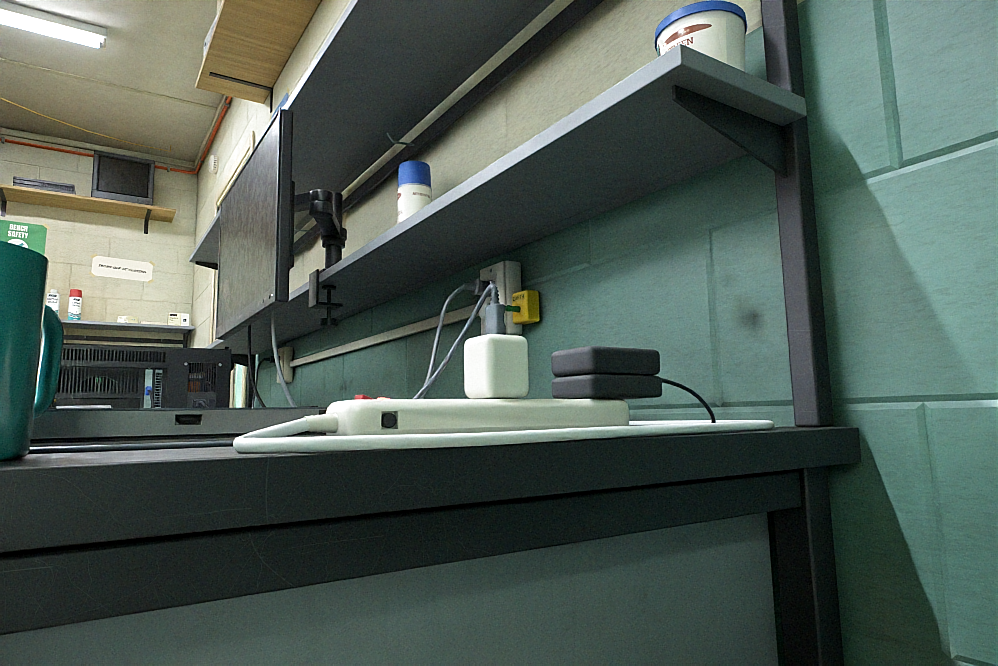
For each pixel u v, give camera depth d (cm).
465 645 38.6
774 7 61.5
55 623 25.5
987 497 47.9
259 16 213.9
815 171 60.9
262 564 29.9
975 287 49.3
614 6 86.5
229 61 240.2
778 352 63.1
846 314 57.6
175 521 26.2
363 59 111.2
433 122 125.6
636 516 43.2
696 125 59.4
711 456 44.6
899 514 52.9
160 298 423.1
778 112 57.1
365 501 30.7
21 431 27.4
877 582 54.1
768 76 61.6
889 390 54.1
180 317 409.6
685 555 49.8
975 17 50.3
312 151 148.9
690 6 60.2
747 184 67.2
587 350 43.6
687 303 73.1
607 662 44.3
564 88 94.9
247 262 109.2
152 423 41.9
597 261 86.7
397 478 31.7
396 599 36.6
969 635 48.3
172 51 310.0
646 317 78.3
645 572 47.3
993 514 47.5
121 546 27.0
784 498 52.3
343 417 34.3
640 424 69.5
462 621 38.7
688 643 48.8
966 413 49.3
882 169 55.7
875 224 55.9
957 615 49.0
